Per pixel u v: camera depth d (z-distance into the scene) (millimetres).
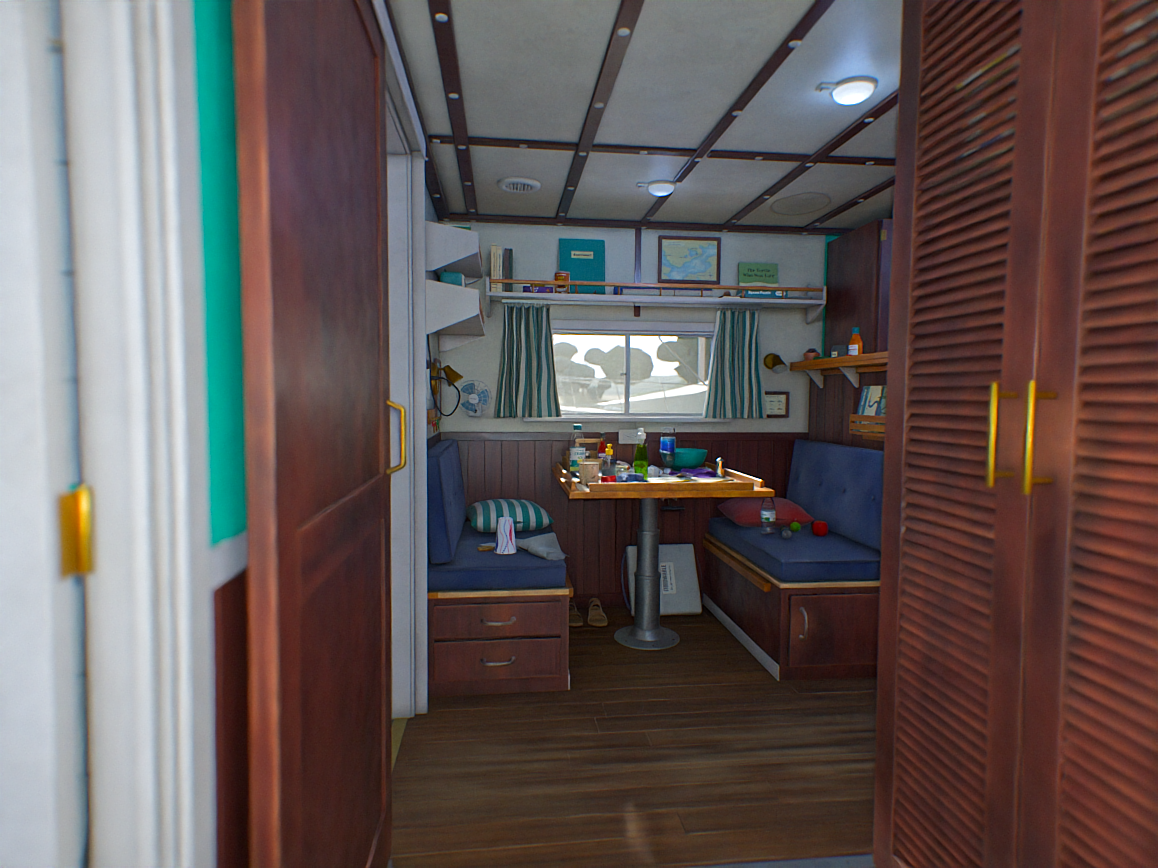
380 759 1497
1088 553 958
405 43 1686
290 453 823
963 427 1201
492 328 3345
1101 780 943
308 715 934
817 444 3285
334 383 1071
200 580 658
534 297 3207
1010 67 1228
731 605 3139
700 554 3546
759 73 1808
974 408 1178
